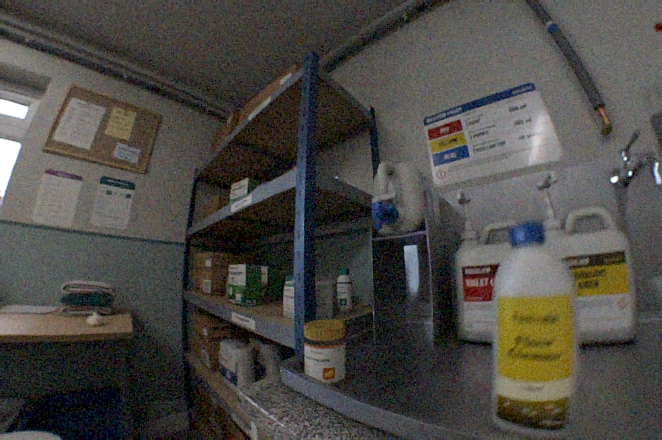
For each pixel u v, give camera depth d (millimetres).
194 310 1263
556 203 475
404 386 281
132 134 1058
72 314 600
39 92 691
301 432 193
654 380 127
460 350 392
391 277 622
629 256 251
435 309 453
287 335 492
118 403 662
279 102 790
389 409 194
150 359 989
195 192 1363
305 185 523
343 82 1117
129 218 1035
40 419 476
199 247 1361
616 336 241
